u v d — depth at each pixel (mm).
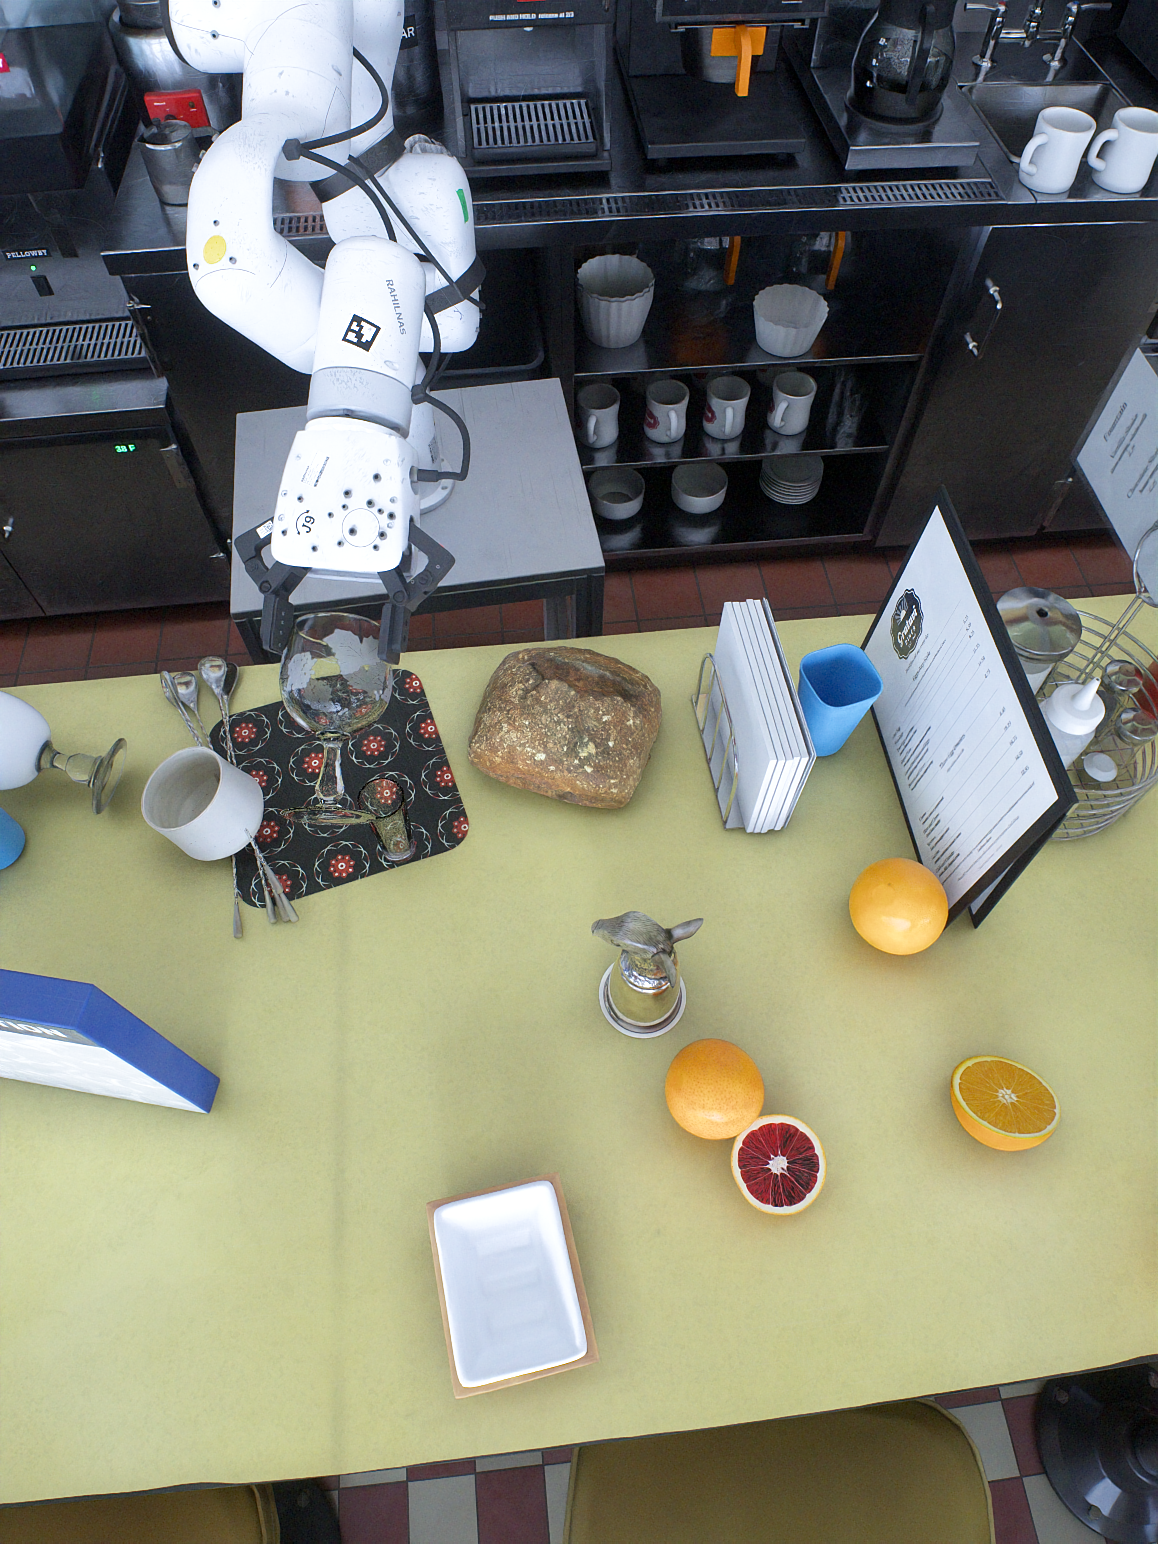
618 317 1731
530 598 1279
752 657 814
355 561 689
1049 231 1561
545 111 1533
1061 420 1913
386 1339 667
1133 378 713
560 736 836
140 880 847
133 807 885
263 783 897
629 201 1487
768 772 779
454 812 882
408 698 947
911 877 761
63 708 941
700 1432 870
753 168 1541
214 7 727
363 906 836
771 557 2310
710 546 2169
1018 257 1594
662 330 1831
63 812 882
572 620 1369
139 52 1456
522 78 1530
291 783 897
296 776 901
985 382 1813
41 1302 676
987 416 1886
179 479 1797
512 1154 732
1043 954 816
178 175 1443
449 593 1245
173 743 921
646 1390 652
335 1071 763
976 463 1991
